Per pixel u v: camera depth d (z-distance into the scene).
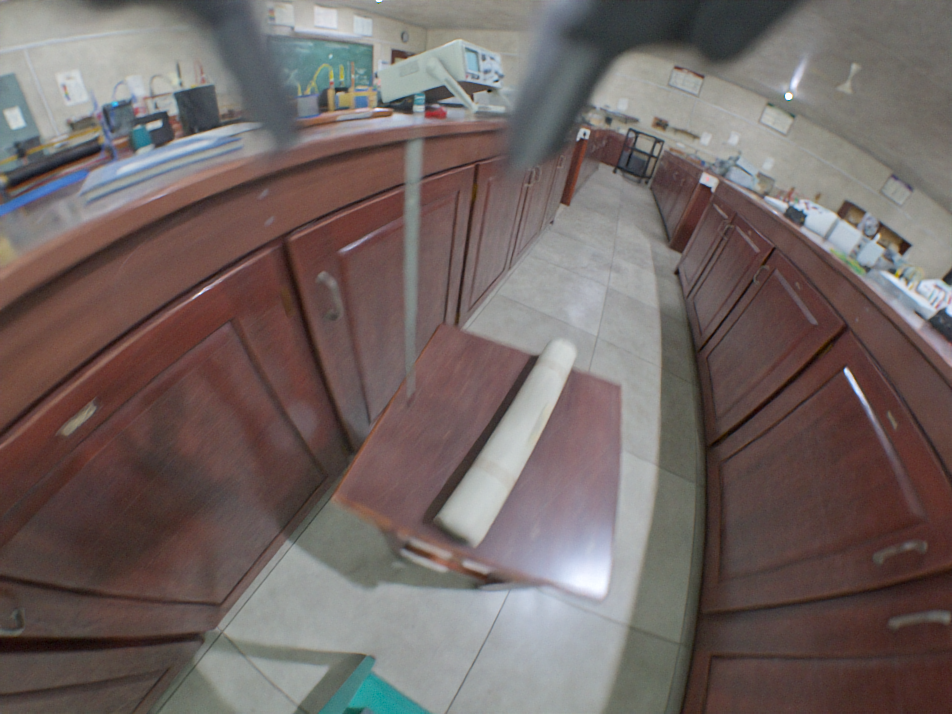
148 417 0.258
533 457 0.346
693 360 1.446
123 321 0.214
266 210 0.327
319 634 0.561
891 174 2.728
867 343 0.390
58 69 1.395
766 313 0.842
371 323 0.652
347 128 0.406
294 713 0.411
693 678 0.426
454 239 0.852
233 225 0.295
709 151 5.185
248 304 0.351
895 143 1.912
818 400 0.498
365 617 0.613
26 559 0.128
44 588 0.143
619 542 0.792
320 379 0.599
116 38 1.744
